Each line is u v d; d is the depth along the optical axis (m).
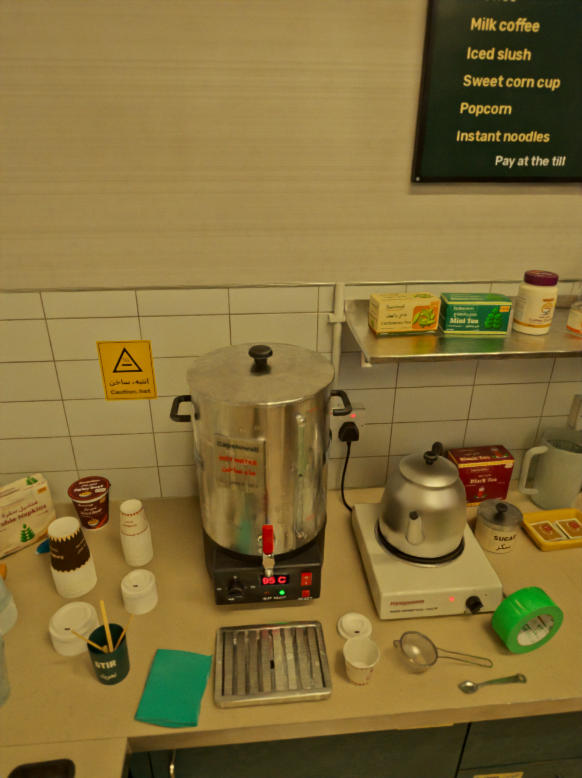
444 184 1.112
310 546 1.056
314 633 0.998
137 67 0.969
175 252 1.123
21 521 1.193
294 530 1.005
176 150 1.037
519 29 0.976
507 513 1.218
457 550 1.111
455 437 1.393
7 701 0.897
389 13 0.968
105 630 0.945
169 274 1.143
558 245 1.193
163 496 1.392
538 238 1.182
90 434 1.291
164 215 1.088
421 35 0.988
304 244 1.141
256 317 1.197
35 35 0.933
